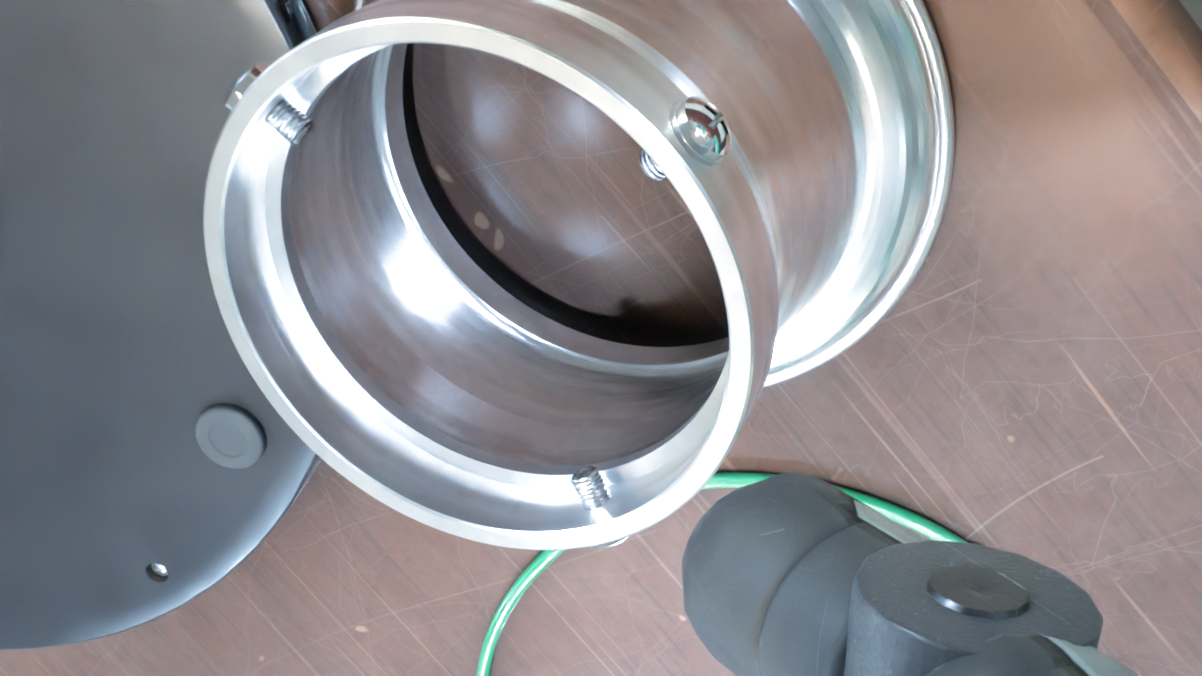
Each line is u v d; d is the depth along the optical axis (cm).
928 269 29.9
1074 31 26.8
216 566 37.7
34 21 31.9
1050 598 12.1
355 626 40.6
